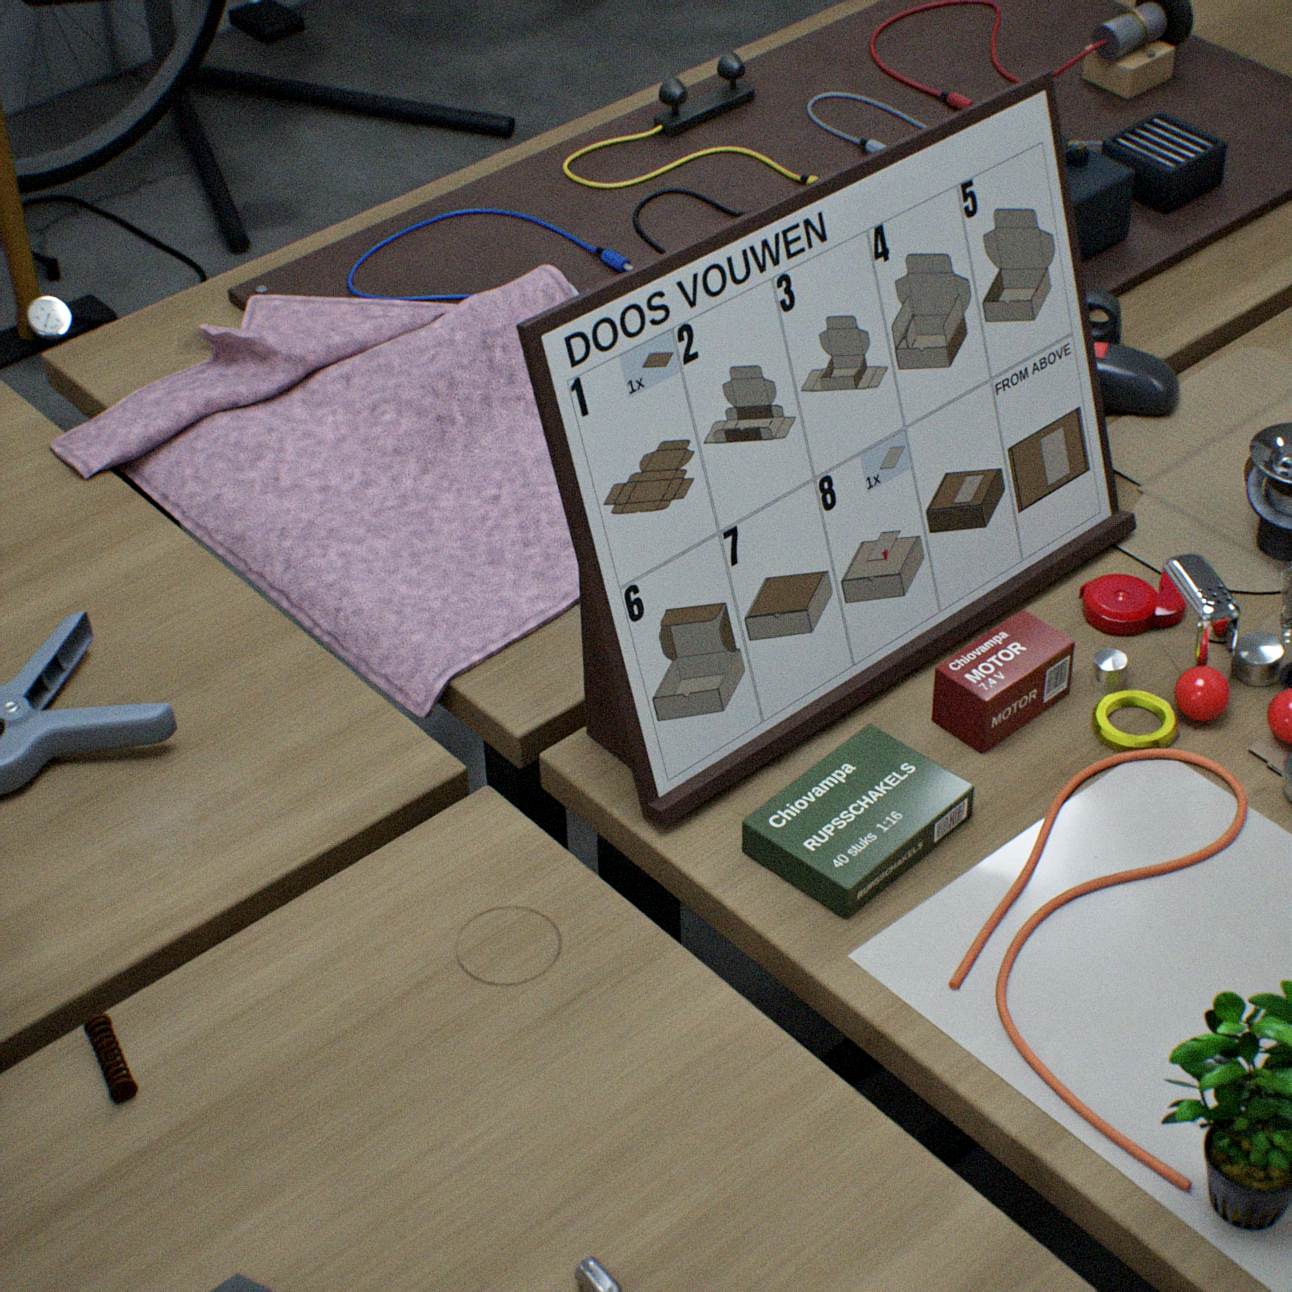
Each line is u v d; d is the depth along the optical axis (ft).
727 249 4.850
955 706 5.198
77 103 12.970
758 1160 4.421
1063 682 5.298
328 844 5.041
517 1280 4.238
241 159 12.496
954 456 5.367
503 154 7.147
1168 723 5.223
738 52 7.593
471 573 5.670
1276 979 4.717
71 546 5.798
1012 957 4.749
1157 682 5.369
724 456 4.961
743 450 4.988
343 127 12.726
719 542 5.002
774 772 5.177
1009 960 4.741
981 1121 4.514
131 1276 4.258
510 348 5.972
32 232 11.998
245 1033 4.665
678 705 5.028
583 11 13.661
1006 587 5.525
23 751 5.120
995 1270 4.236
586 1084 4.558
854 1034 4.730
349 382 6.071
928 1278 4.226
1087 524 5.685
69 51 12.925
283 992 4.741
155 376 6.323
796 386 5.040
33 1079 4.591
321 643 9.640
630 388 4.776
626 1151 4.441
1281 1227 4.289
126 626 5.574
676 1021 4.669
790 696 5.218
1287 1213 4.311
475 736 9.221
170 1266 4.272
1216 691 5.201
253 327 6.414
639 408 4.800
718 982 4.740
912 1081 4.640
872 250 5.089
